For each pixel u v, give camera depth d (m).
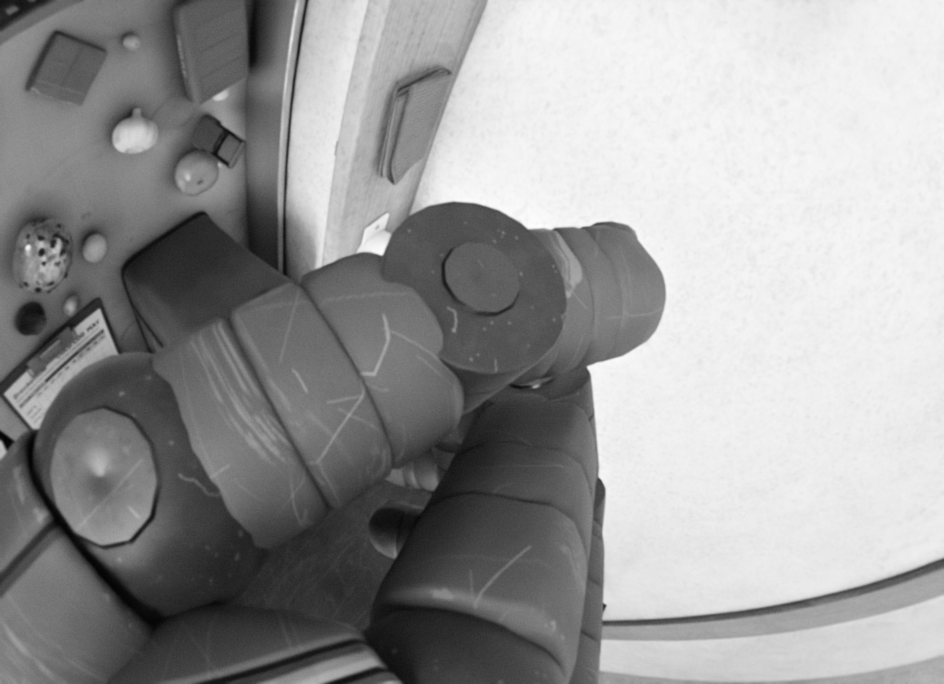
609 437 0.670
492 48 0.366
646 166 0.378
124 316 0.557
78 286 0.428
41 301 0.369
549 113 0.389
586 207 0.441
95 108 0.302
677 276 0.438
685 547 0.781
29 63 0.180
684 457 0.613
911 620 0.554
